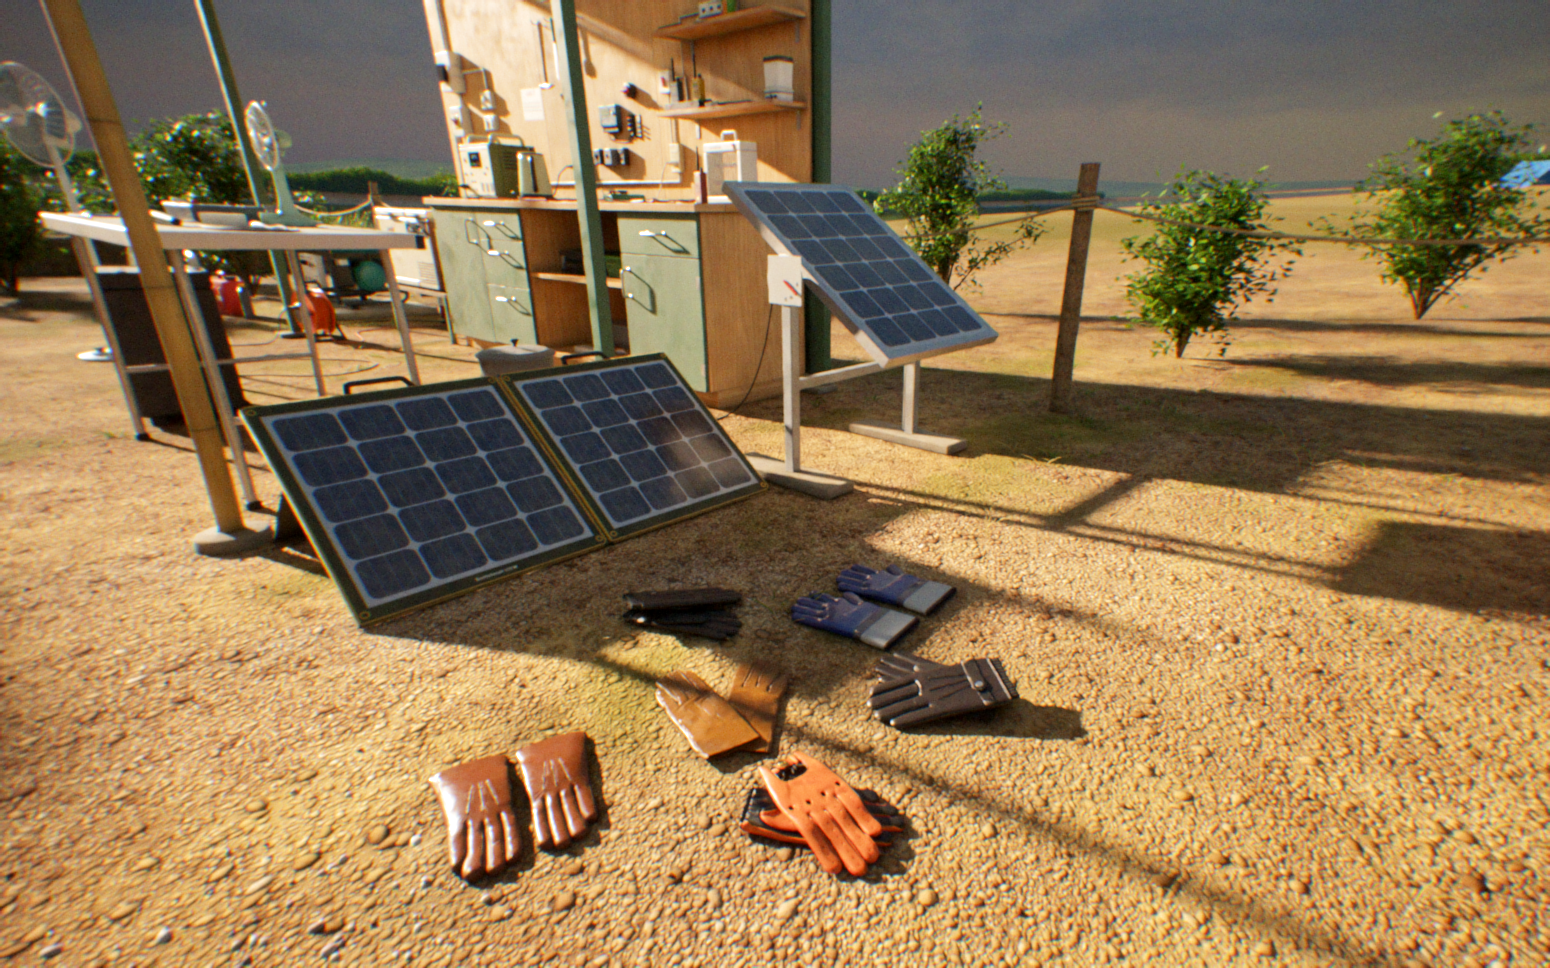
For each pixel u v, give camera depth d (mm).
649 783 1230
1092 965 954
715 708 1373
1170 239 4206
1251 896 1052
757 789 1181
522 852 1103
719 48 3726
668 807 1182
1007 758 1280
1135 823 1158
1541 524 2217
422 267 5130
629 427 2373
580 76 2648
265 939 1011
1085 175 3090
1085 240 3162
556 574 1923
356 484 1885
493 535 1944
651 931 993
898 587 1794
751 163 3522
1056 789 1217
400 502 1900
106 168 1838
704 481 2361
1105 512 2292
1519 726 1400
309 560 2024
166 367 3017
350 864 1111
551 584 1873
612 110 4311
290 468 1847
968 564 1959
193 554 2072
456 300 4849
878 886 1048
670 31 3634
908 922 1000
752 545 2075
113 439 3038
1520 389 3653
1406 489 2469
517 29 4783
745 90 3677
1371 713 1417
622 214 3523
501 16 4859
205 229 2248
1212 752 1306
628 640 1626
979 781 1230
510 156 4544
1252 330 5415
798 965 948
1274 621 1706
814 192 2726
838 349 4984
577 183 2744
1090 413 3380
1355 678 1515
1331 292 7314
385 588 1754
